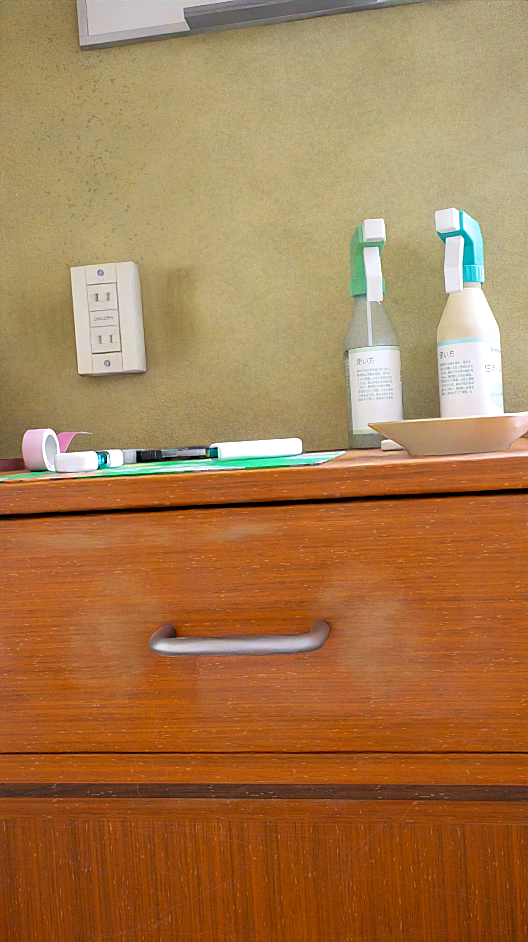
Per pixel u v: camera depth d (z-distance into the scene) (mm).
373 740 461
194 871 513
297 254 887
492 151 850
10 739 495
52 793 494
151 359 919
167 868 515
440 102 855
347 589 458
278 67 879
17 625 490
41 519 484
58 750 491
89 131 915
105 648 482
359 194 874
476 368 754
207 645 434
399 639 455
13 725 494
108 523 478
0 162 933
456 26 849
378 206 871
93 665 484
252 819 502
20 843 530
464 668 450
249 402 905
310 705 465
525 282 852
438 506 448
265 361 899
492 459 436
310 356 891
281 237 889
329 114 874
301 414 897
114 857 520
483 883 485
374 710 460
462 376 757
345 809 492
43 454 653
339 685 462
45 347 938
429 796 458
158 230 910
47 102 921
